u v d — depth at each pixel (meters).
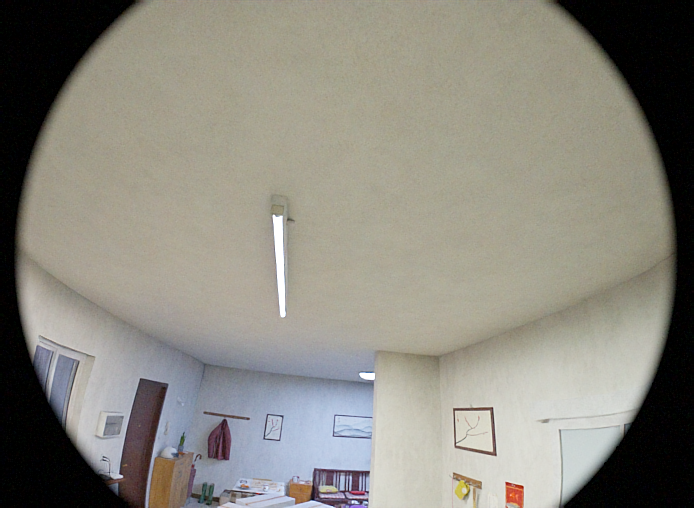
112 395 2.814
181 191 0.940
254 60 0.550
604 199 0.803
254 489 4.079
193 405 5.619
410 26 0.475
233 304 2.015
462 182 0.814
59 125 0.681
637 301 1.188
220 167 0.831
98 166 0.841
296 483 5.147
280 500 2.846
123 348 3.003
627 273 1.200
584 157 0.680
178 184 0.908
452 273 1.329
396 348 2.927
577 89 0.528
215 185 0.904
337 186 0.870
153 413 3.981
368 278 1.449
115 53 0.519
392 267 1.321
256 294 1.789
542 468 1.520
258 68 0.565
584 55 0.460
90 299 2.346
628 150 0.631
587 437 1.247
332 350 3.290
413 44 0.504
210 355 4.720
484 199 0.868
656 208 0.794
